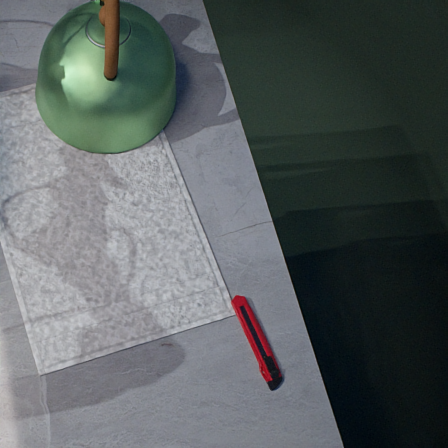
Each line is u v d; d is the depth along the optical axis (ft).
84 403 2.189
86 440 2.150
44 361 2.223
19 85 2.602
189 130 2.527
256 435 2.149
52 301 2.293
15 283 2.316
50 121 2.462
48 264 2.338
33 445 2.146
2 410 2.184
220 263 2.347
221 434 2.151
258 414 2.171
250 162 2.479
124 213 2.400
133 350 2.246
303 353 2.237
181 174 2.465
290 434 2.149
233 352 2.241
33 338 2.250
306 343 2.248
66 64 2.193
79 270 2.329
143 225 2.384
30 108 2.551
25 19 2.708
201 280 2.312
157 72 2.220
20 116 2.540
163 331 2.253
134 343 2.240
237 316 2.251
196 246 2.355
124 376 2.217
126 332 2.253
